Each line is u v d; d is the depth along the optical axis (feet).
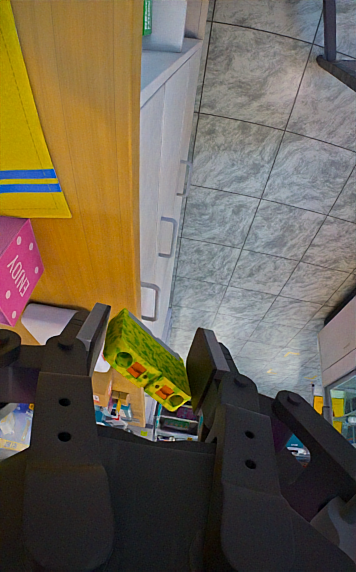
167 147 1.605
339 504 0.179
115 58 0.513
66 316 1.446
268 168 3.540
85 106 0.618
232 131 3.218
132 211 0.893
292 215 4.080
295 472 0.256
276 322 6.552
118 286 1.248
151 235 1.721
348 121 2.753
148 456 0.171
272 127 3.067
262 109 2.911
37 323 1.430
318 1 1.795
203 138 3.367
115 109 0.619
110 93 0.585
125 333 0.337
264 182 3.728
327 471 0.203
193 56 1.792
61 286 1.331
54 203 0.890
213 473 0.170
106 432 0.184
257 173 3.637
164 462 0.170
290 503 0.227
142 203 1.251
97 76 0.552
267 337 7.198
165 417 13.040
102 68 0.535
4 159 0.763
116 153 0.723
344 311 5.084
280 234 4.428
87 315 0.372
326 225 4.083
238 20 2.143
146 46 1.411
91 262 1.139
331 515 0.168
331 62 1.921
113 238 1.004
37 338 1.578
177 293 6.270
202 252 5.099
